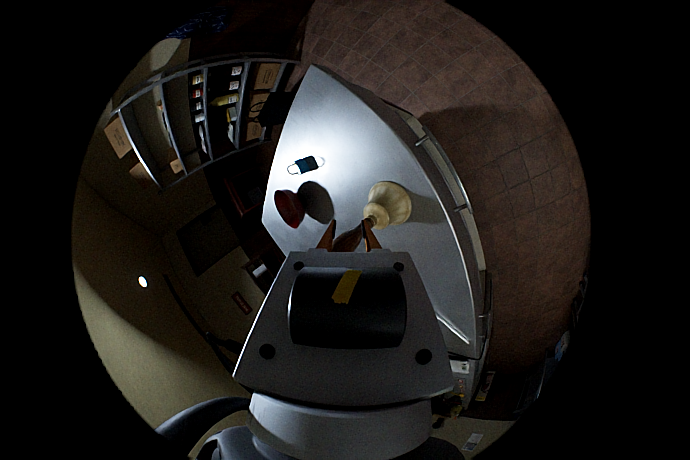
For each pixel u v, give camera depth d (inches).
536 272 12.72
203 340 49.78
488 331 9.98
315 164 12.00
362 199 10.88
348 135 8.39
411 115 21.40
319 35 16.55
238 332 78.02
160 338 20.73
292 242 26.68
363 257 3.35
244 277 91.88
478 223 26.70
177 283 60.83
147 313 21.13
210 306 73.52
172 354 21.32
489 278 24.36
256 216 155.26
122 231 19.30
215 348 2.17
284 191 13.88
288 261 3.38
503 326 25.53
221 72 16.73
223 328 73.45
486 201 22.55
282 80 37.56
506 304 24.08
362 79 24.81
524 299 17.00
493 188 19.61
